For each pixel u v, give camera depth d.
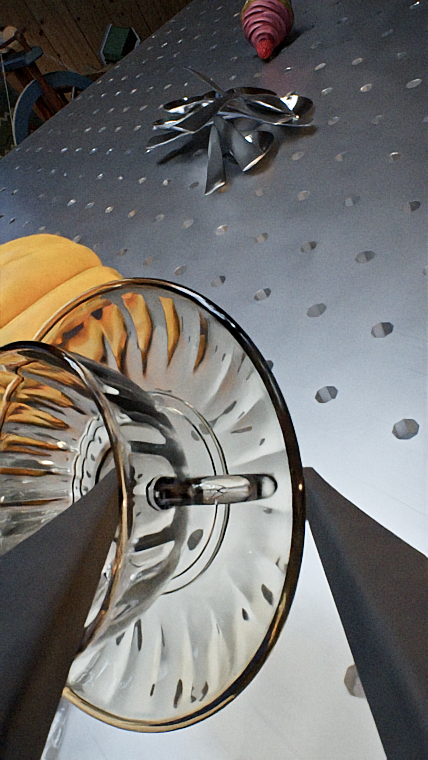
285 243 0.412
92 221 0.614
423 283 0.320
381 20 0.602
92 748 0.235
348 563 0.101
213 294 0.412
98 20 2.845
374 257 0.355
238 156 0.512
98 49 2.892
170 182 0.584
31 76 2.670
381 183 0.404
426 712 0.066
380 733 0.079
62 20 2.747
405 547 0.105
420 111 0.444
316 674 0.213
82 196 0.681
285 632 0.229
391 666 0.075
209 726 0.219
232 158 0.530
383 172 0.412
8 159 0.982
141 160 0.667
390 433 0.267
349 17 0.653
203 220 0.495
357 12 0.651
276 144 0.525
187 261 0.461
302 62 0.630
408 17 0.574
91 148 0.793
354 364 0.305
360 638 0.089
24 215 0.738
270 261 0.406
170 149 0.646
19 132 1.876
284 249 0.407
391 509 0.242
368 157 0.435
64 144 0.874
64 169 0.788
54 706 0.082
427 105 0.444
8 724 0.065
